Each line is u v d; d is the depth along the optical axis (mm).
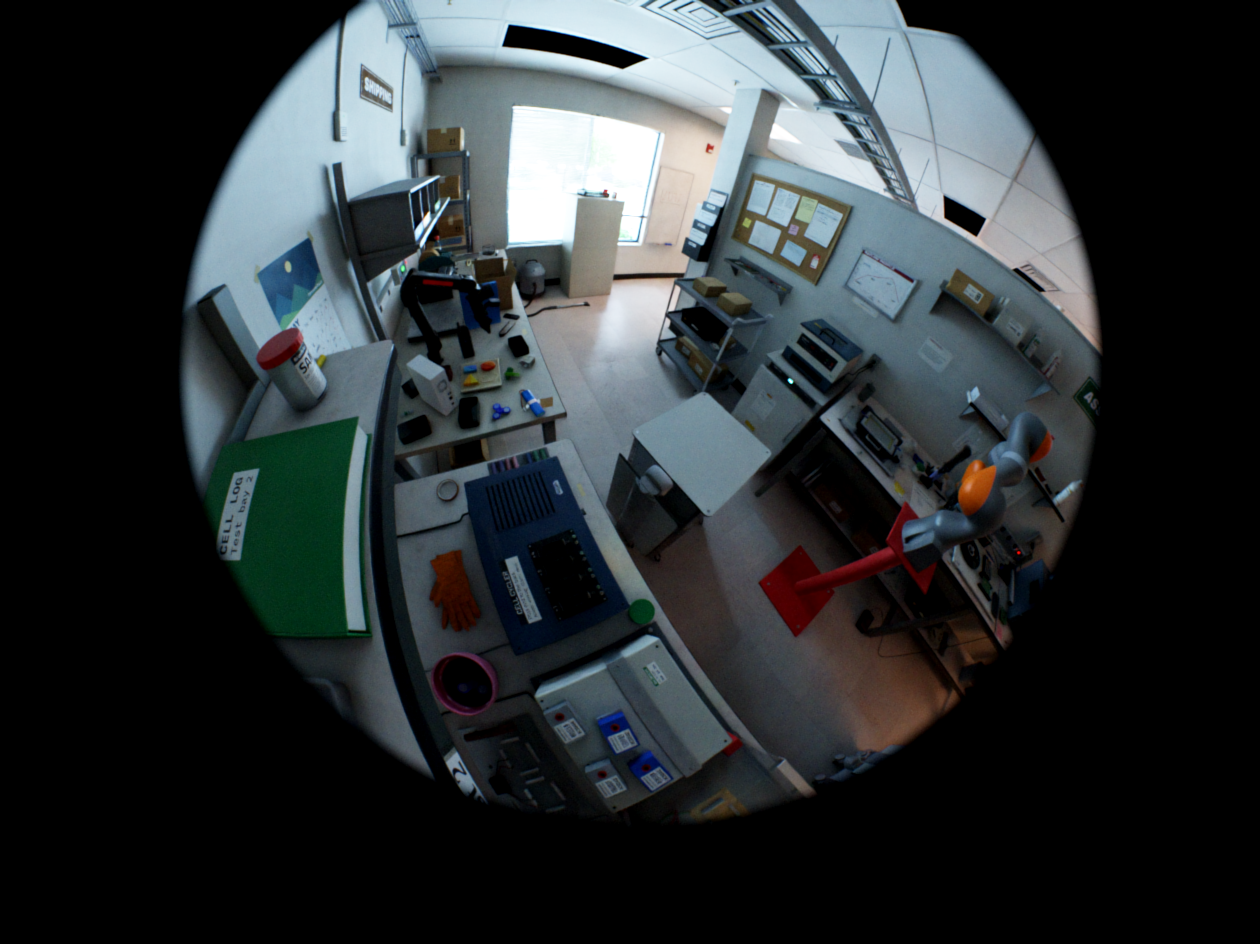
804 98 1323
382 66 485
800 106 1501
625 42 1144
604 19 850
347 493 176
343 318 619
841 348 1418
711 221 2312
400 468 767
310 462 169
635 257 4112
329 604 91
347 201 517
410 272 785
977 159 637
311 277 425
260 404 199
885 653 836
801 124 1909
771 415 1768
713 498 871
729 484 923
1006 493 674
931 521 636
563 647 442
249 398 177
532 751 212
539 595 465
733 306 2004
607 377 2501
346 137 431
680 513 968
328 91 250
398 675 94
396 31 430
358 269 678
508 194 2584
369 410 283
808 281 1823
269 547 85
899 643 864
